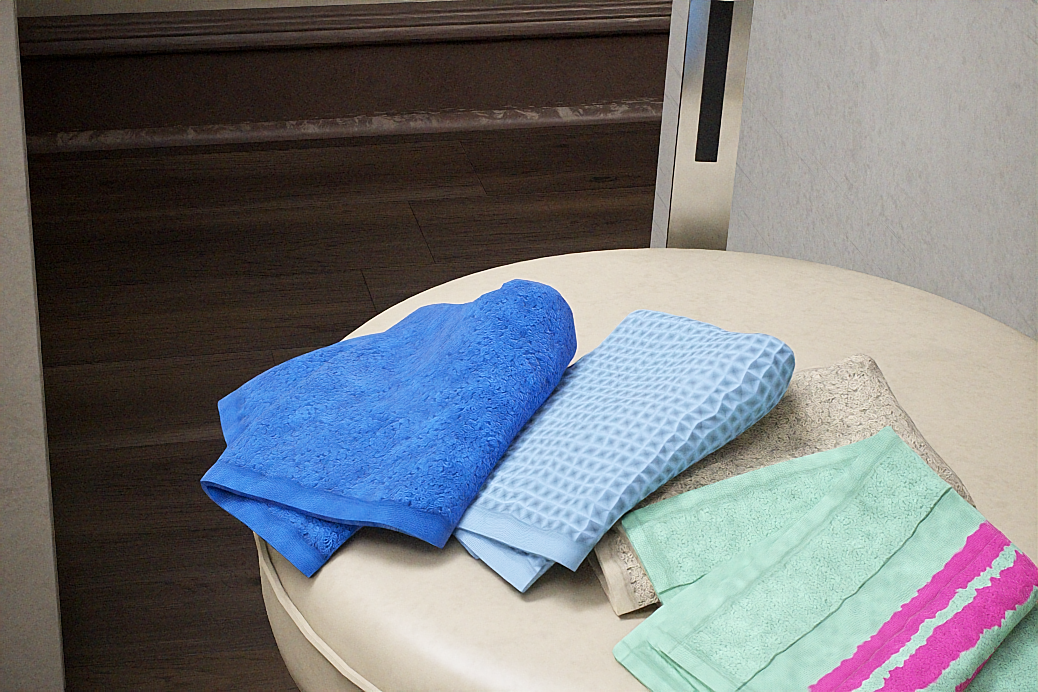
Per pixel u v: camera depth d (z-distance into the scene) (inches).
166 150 112.42
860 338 39.88
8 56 54.86
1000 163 53.44
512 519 32.71
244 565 80.42
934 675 30.02
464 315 35.21
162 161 111.21
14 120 55.77
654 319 35.60
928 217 57.91
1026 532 34.53
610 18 115.70
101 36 109.24
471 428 33.49
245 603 78.36
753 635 30.82
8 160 56.29
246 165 111.31
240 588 79.15
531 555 32.34
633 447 32.46
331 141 114.51
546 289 35.07
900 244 59.88
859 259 62.89
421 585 32.56
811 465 33.32
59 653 64.74
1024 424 37.51
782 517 32.69
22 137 56.08
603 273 41.79
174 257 101.89
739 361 33.10
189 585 79.14
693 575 31.89
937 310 41.23
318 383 35.49
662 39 117.63
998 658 31.15
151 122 112.78
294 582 33.71
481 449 33.41
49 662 64.82
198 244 103.20
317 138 114.73
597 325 39.78
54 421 88.57
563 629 31.72
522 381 34.15
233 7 111.49
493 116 117.00
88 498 83.77
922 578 31.73
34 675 64.93
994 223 54.03
